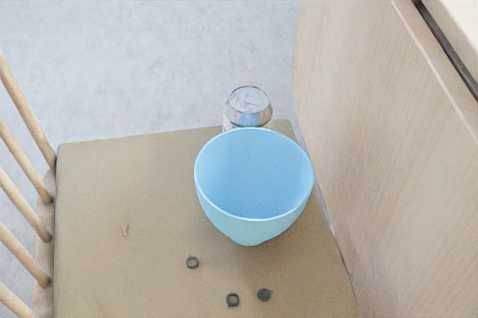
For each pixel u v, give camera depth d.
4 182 0.625
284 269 0.685
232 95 0.726
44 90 1.529
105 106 1.499
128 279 0.666
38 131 0.752
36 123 0.745
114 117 1.473
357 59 0.743
